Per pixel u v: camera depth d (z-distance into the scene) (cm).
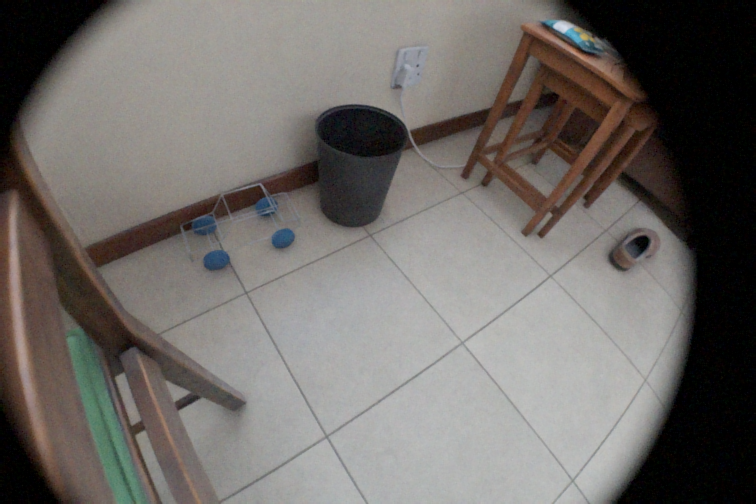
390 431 65.0
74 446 9.4
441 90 105.0
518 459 62.9
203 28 54.7
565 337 79.7
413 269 88.2
